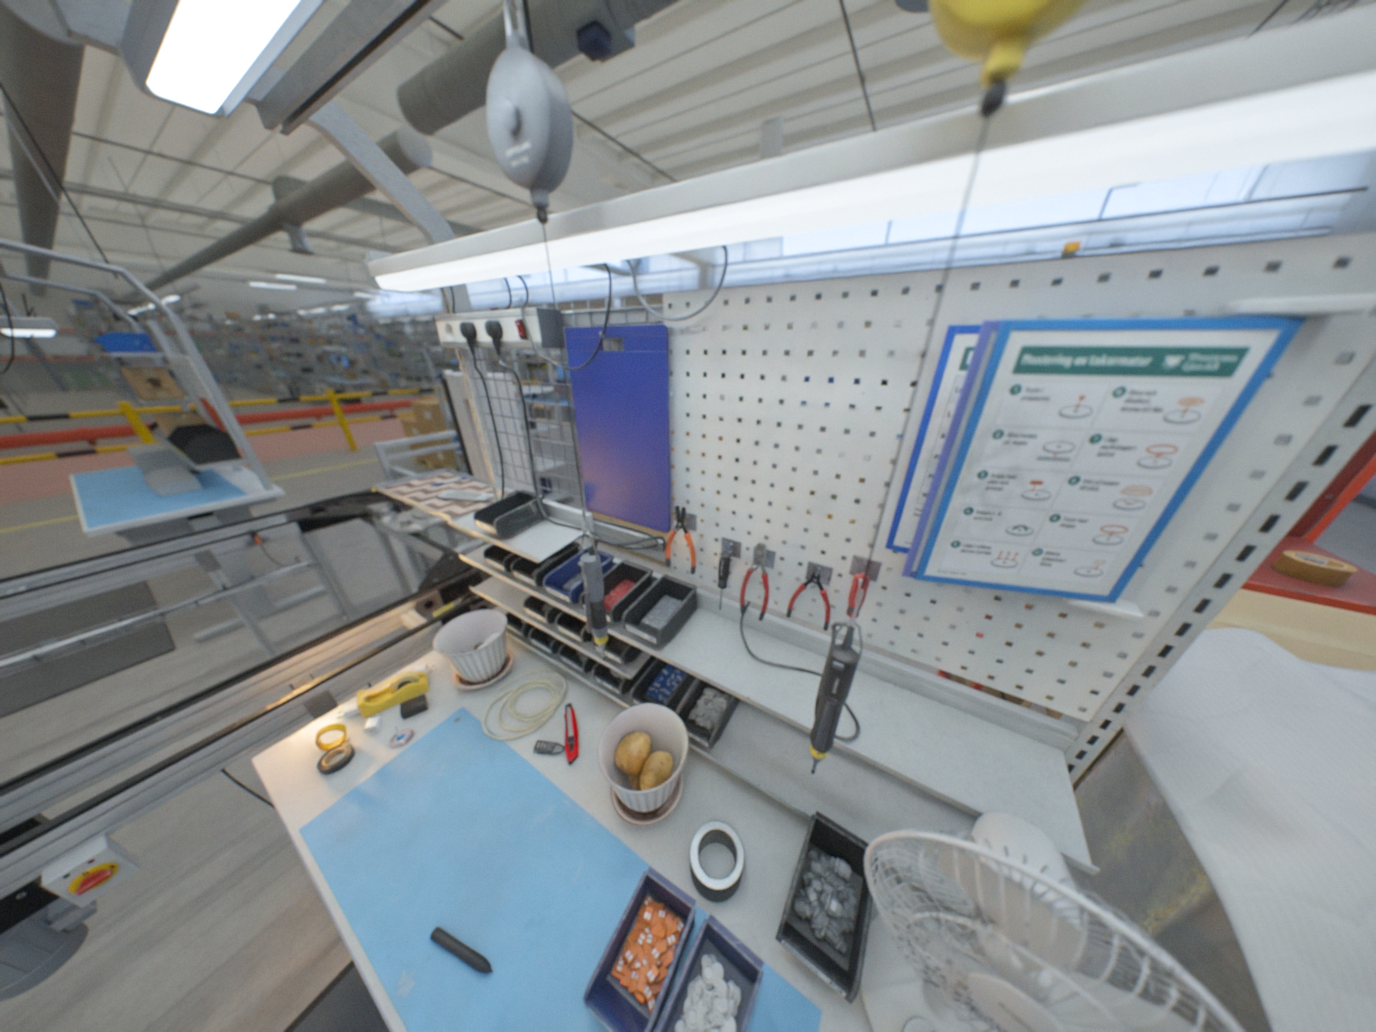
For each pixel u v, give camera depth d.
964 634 0.598
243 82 0.533
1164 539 0.431
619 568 0.960
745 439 0.670
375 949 0.599
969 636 0.595
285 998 1.130
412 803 0.792
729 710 0.882
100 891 0.832
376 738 0.925
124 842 1.482
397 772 0.849
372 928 0.620
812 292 0.526
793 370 0.581
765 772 0.800
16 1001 1.121
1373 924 0.372
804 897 0.639
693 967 0.575
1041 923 0.336
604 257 0.545
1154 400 0.363
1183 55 0.235
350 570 3.315
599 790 0.819
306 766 0.862
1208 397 0.353
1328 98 0.219
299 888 1.360
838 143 0.335
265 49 0.477
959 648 0.611
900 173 0.325
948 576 0.491
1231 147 0.245
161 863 1.423
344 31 0.483
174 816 1.566
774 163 0.363
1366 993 0.357
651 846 0.727
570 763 0.865
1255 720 0.552
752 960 0.542
